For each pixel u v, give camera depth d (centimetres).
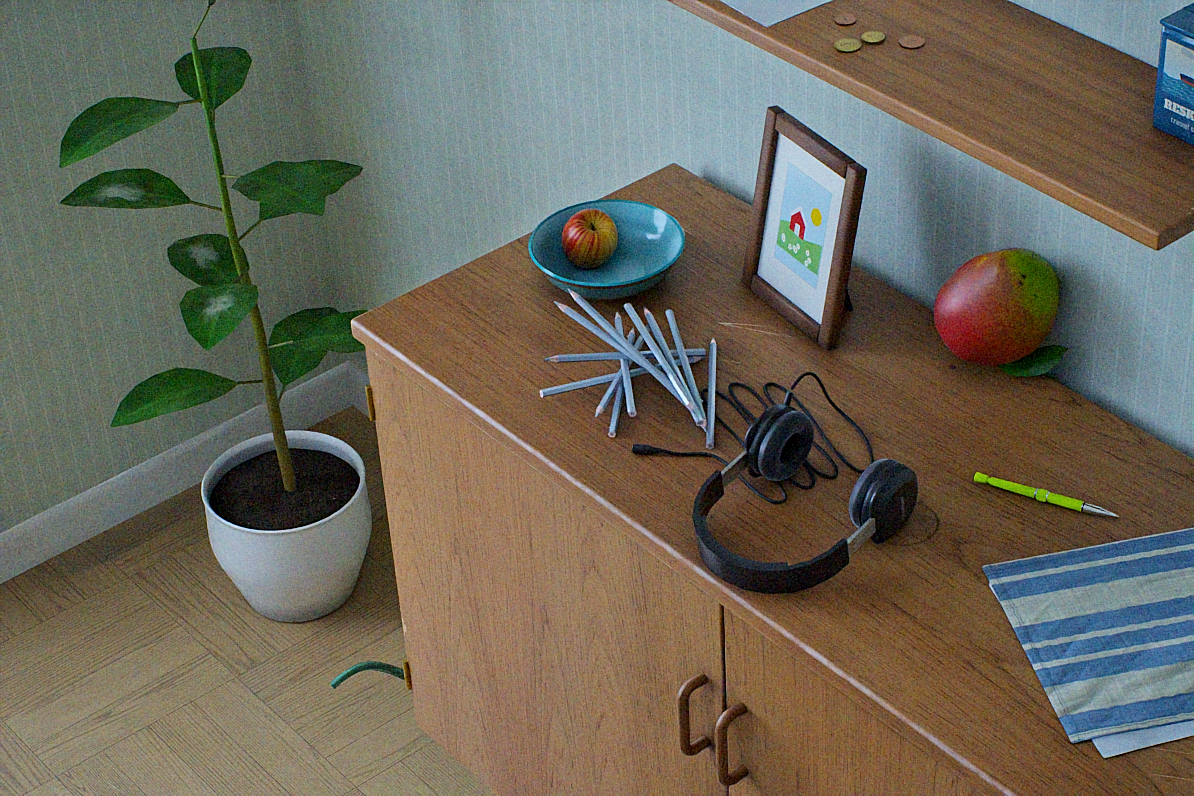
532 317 255.0
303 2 333.8
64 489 348.4
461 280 261.0
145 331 344.6
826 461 234.0
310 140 347.5
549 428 240.4
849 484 231.1
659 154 282.9
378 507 356.4
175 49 325.9
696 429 238.9
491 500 251.0
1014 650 212.5
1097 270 233.9
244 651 334.2
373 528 352.8
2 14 306.9
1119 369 237.5
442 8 306.2
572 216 258.6
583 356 241.1
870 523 220.9
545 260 258.5
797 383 230.0
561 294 258.0
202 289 304.8
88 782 316.6
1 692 330.6
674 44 271.3
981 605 217.1
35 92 315.2
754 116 265.6
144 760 319.1
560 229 261.7
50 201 324.4
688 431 238.8
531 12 290.9
